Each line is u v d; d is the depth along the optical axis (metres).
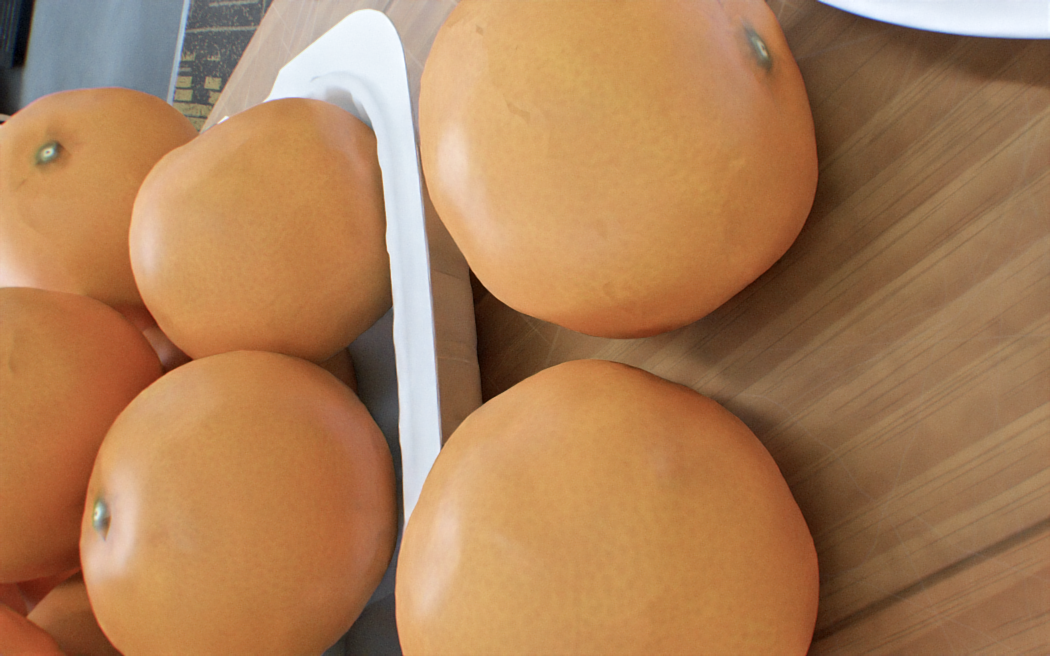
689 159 0.119
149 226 0.187
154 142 0.220
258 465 0.158
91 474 0.185
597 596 0.114
